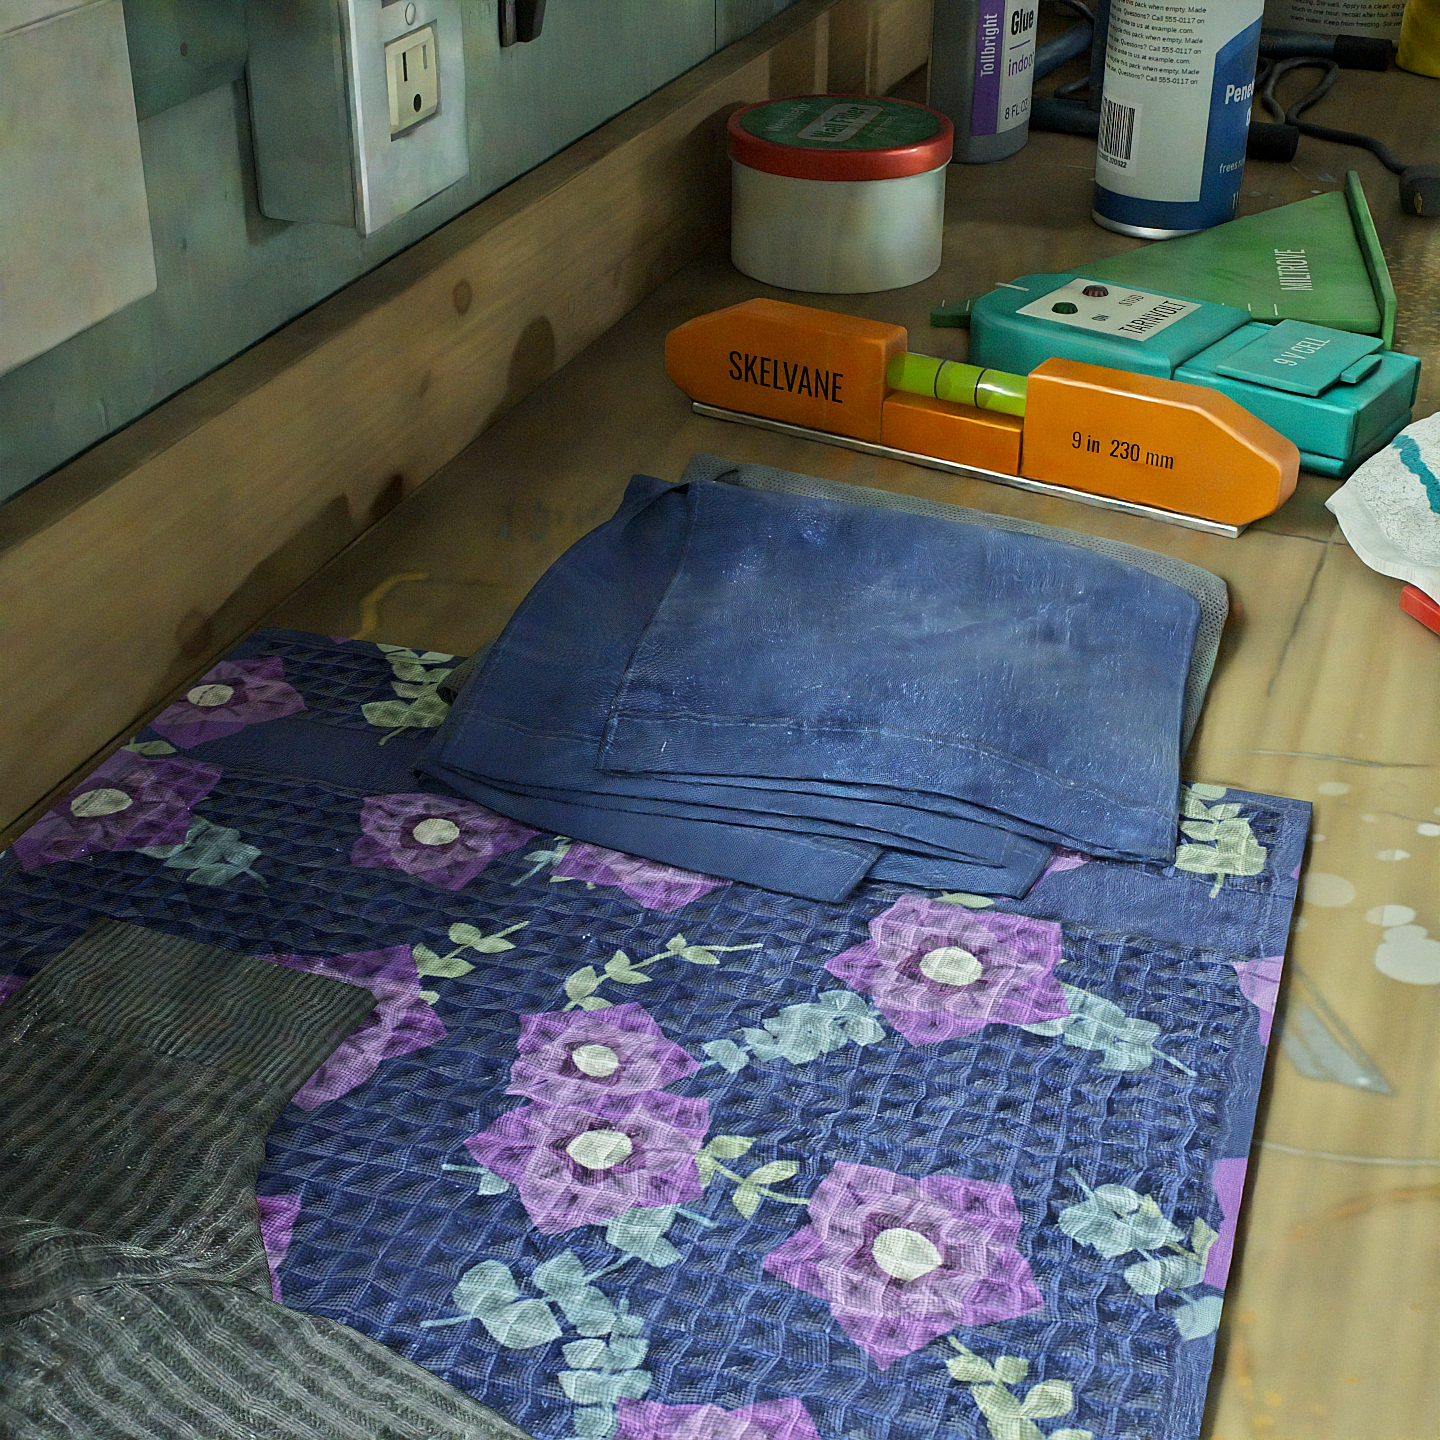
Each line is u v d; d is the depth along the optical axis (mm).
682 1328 406
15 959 504
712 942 511
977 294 916
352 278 716
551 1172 442
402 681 619
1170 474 711
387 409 710
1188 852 544
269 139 641
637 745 560
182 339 629
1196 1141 451
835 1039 480
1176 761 573
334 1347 392
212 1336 388
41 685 559
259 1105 453
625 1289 414
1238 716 610
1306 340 782
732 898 526
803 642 586
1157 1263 420
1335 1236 432
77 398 587
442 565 691
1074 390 716
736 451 771
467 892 528
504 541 706
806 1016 487
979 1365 397
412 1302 411
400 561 693
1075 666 593
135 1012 480
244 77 635
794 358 768
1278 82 1228
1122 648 610
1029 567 625
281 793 567
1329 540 708
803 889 525
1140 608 623
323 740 590
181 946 501
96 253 555
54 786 572
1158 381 715
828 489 673
